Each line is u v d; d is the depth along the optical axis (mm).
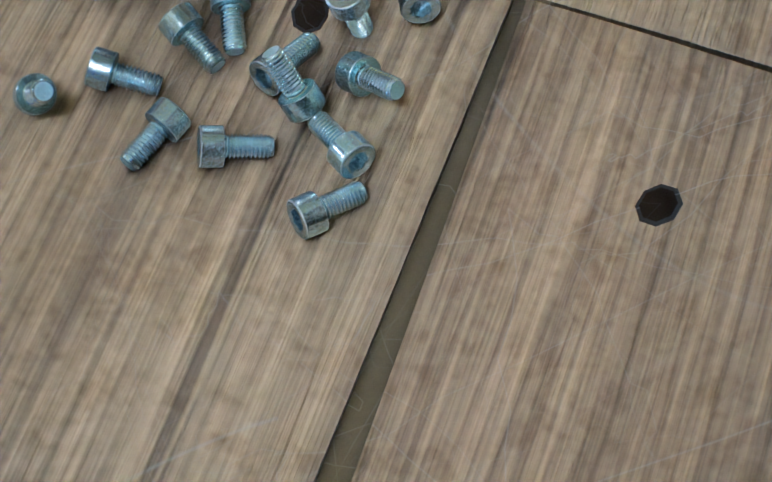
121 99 369
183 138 364
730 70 373
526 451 328
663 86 370
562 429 331
